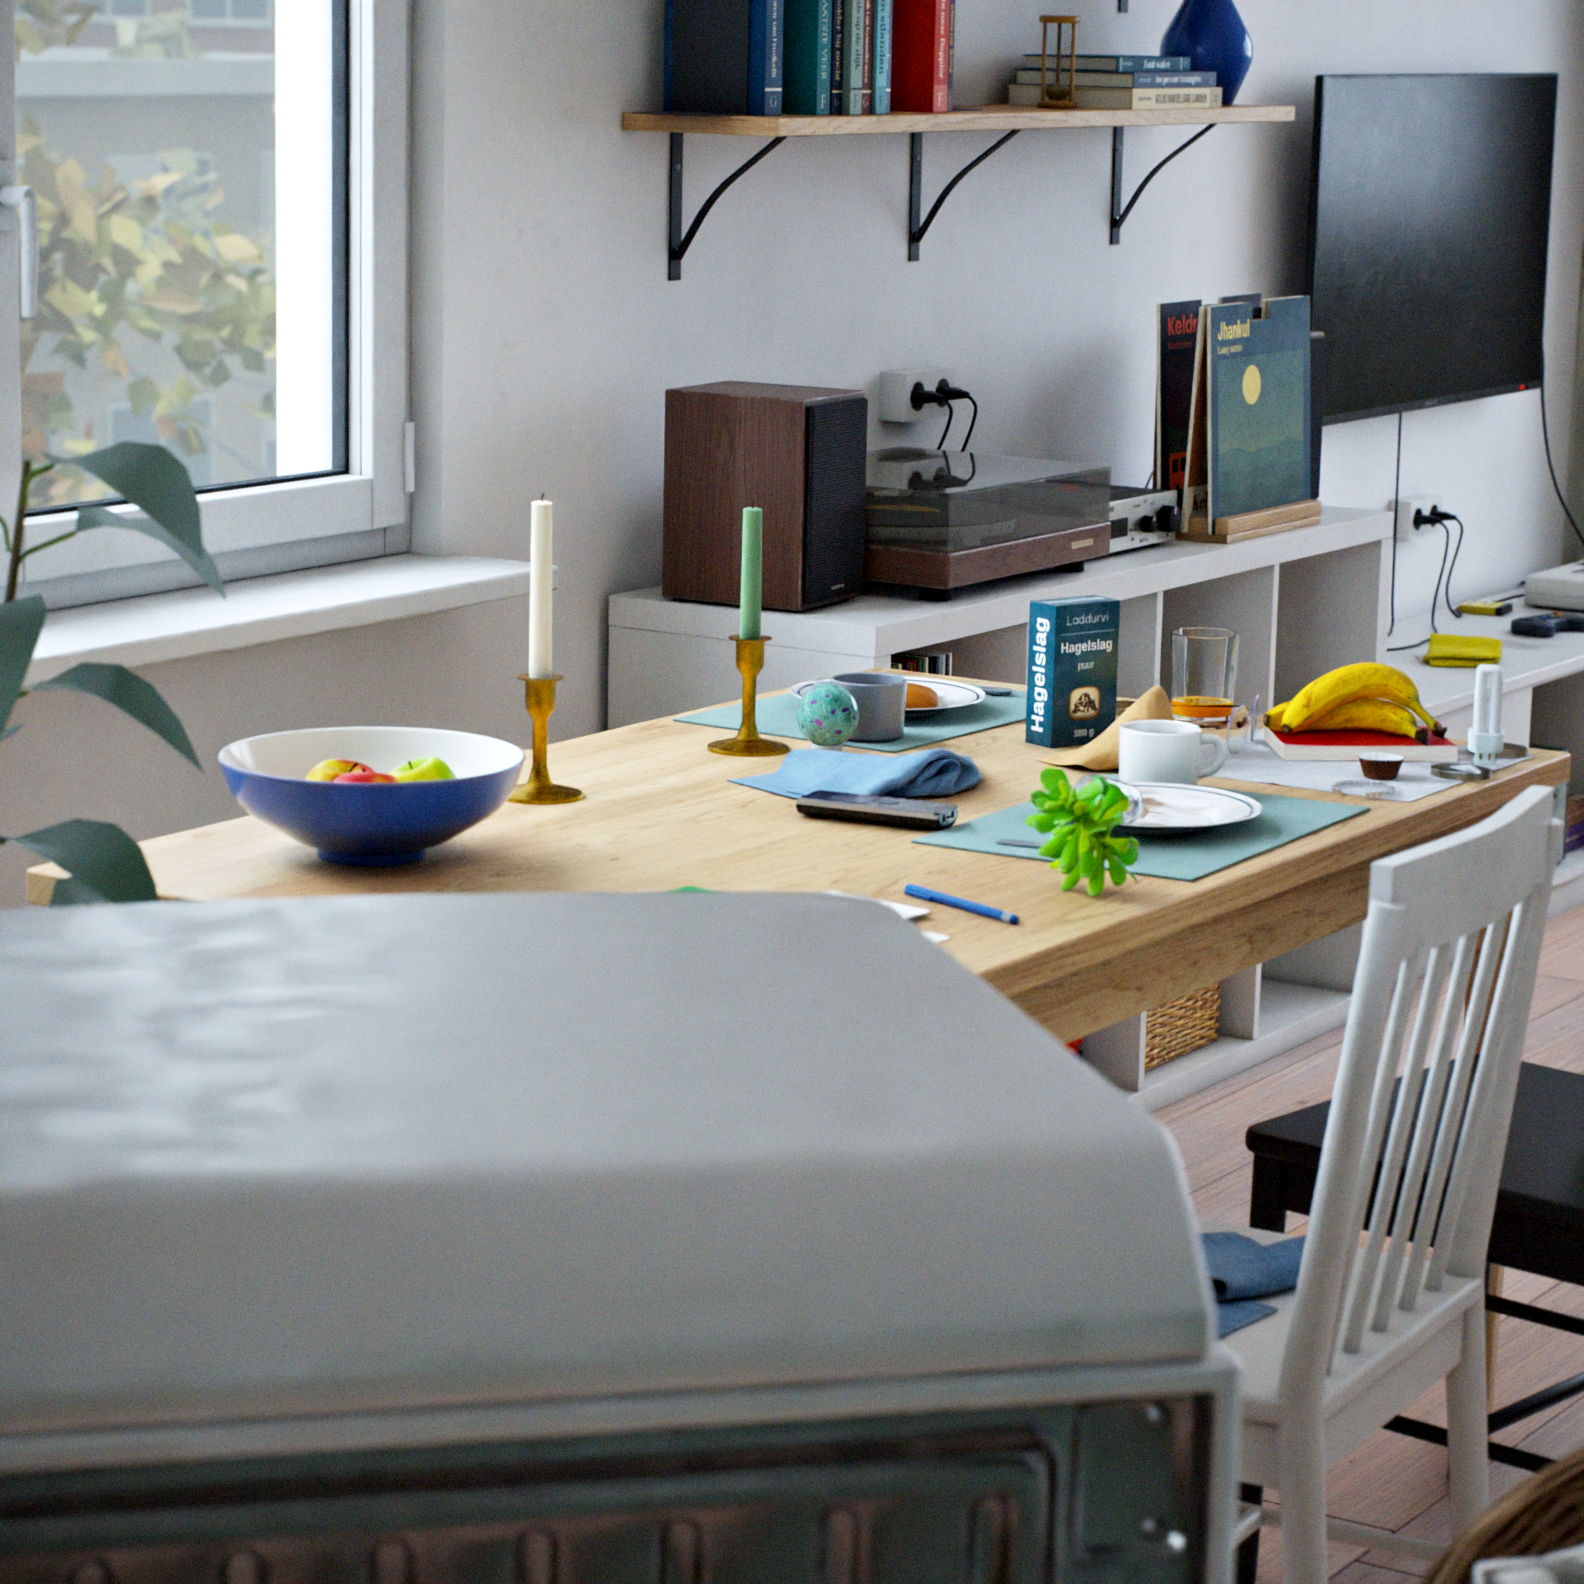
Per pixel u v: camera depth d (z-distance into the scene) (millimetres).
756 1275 1844
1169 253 6182
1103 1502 1915
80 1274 1781
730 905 2390
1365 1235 5045
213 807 4449
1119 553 5488
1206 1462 1923
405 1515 1808
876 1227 1870
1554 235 7449
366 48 4563
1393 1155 3155
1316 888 3788
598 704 5047
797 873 3530
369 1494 1807
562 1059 2036
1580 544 7713
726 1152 1884
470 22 4662
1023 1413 1889
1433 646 6611
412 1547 1814
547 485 4899
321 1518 1799
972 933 3316
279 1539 1796
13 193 4060
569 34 4825
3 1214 1791
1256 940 3692
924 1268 1862
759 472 4875
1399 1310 3312
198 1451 1771
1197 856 3621
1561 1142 3816
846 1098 1974
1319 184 6400
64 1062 2010
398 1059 2029
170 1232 1801
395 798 3427
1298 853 3658
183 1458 1770
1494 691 4061
